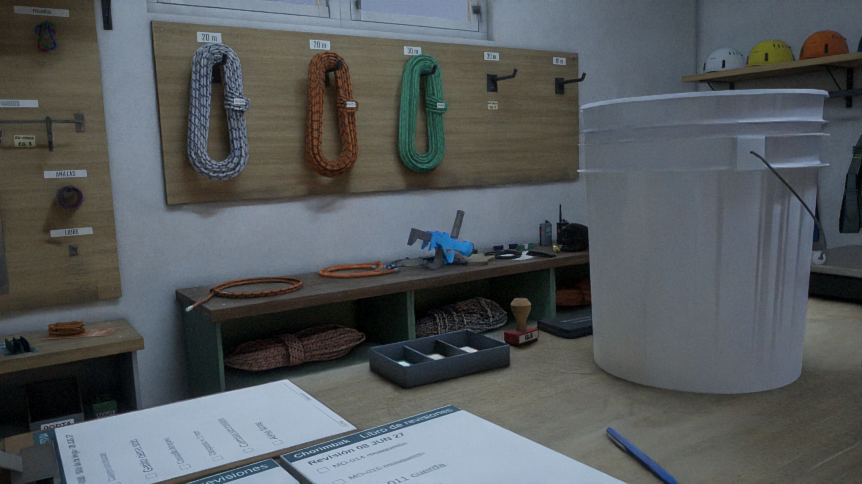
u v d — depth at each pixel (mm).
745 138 743
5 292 2230
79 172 2323
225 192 2609
